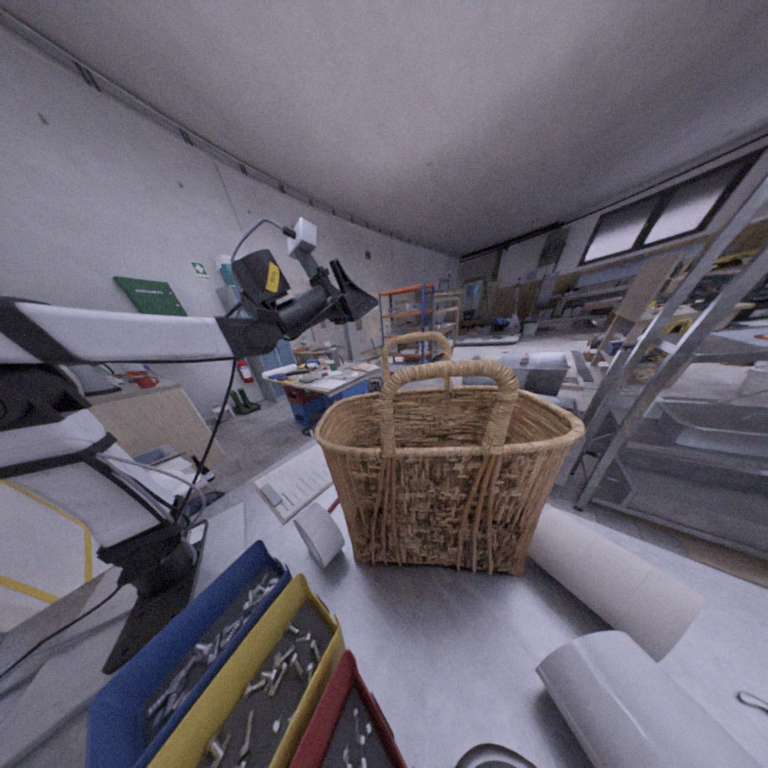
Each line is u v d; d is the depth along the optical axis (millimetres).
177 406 1852
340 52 2223
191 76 2348
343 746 251
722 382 2506
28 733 318
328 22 2071
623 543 399
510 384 169
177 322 288
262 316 317
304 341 4047
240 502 568
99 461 290
